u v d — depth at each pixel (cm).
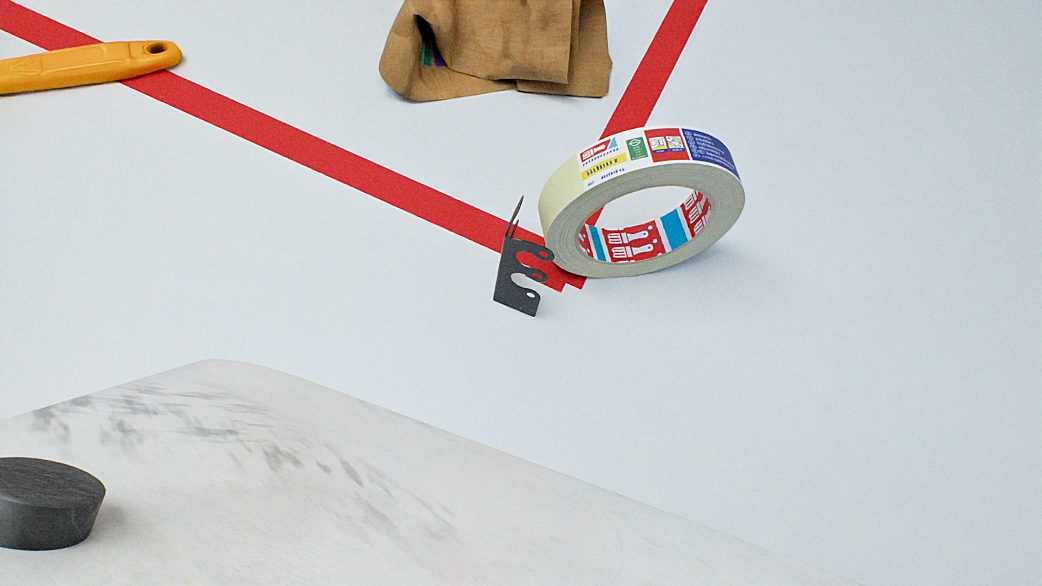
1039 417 45.5
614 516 5.9
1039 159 55.9
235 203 45.9
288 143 48.5
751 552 6.6
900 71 58.7
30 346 40.2
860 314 47.5
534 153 50.6
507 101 52.5
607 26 57.3
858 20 61.0
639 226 46.1
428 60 52.5
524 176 49.5
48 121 47.1
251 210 45.8
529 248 38.5
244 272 43.8
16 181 44.8
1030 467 43.8
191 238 44.4
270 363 41.3
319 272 44.3
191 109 48.9
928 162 54.4
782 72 57.1
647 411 42.6
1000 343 47.7
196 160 47.1
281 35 52.9
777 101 55.6
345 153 48.7
